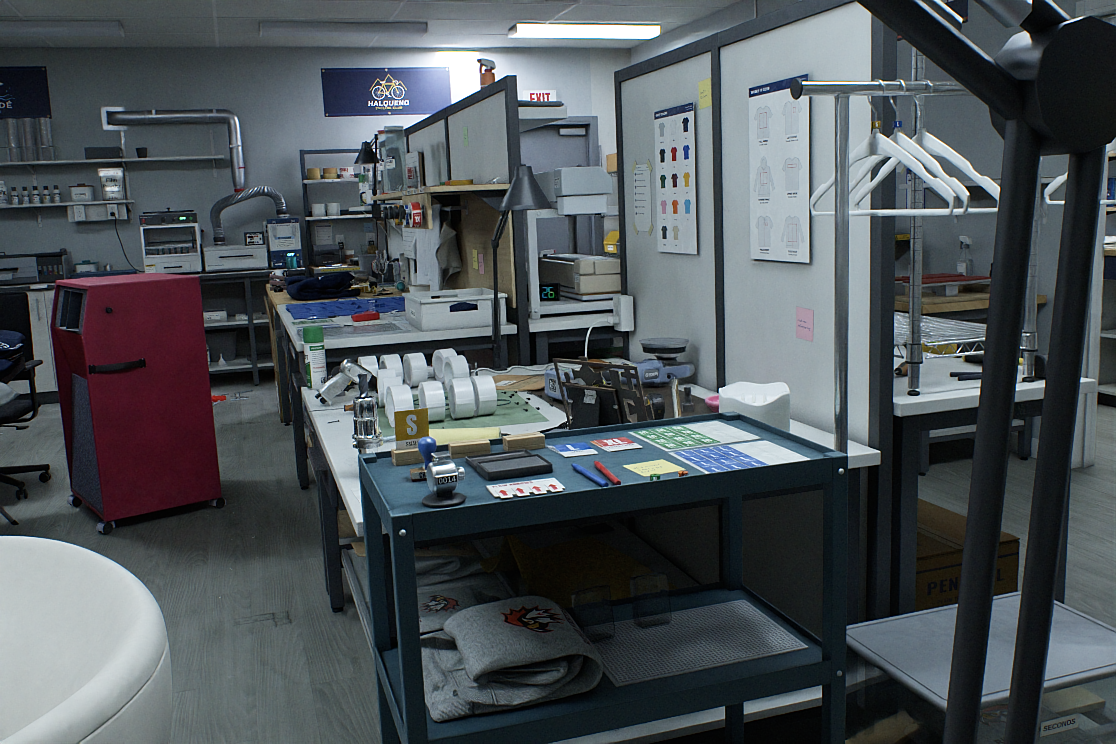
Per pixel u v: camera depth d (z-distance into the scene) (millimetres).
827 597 1639
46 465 5132
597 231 9197
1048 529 272
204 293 8235
